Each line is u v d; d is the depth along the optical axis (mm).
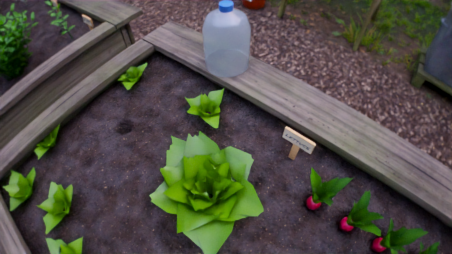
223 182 459
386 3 2199
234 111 671
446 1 2481
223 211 438
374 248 458
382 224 480
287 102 613
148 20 1951
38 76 704
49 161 582
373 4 1452
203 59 711
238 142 618
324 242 473
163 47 750
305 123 576
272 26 1856
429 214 484
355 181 543
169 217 511
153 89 722
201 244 402
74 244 436
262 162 581
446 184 468
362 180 544
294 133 516
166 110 676
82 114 676
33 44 920
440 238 448
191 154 508
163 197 459
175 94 712
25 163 581
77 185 549
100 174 562
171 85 733
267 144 609
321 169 570
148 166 572
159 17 1970
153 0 2169
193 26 1865
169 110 675
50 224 456
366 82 1500
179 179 481
